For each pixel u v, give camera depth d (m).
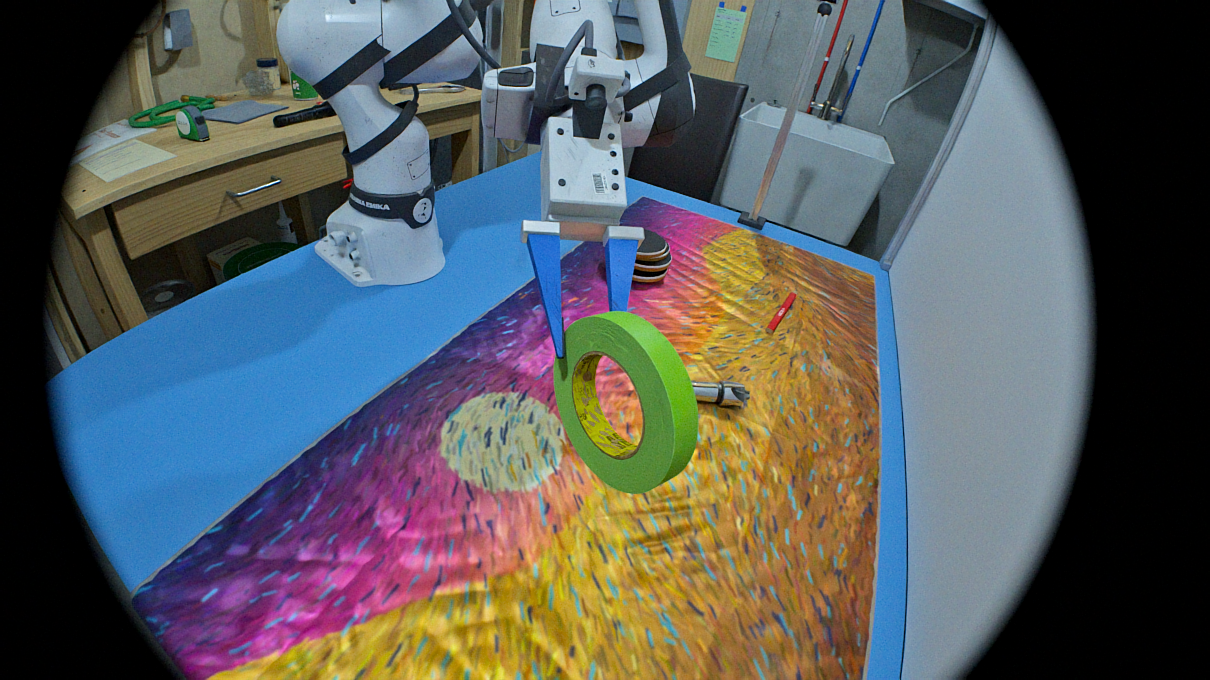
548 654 0.336
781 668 0.341
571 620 0.358
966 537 0.349
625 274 0.367
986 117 0.657
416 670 0.314
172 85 1.067
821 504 0.474
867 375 0.665
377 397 0.518
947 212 0.726
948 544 0.371
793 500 0.475
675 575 0.398
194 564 0.341
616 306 0.359
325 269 0.708
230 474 0.414
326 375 0.534
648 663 0.338
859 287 0.891
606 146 0.373
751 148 1.629
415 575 0.370
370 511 0.409
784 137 0.945
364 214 0.648
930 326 0.630
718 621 0.369
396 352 0.581
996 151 0.582
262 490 0.407
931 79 1.662
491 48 2.269
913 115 1.764
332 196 1.714
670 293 0.776
